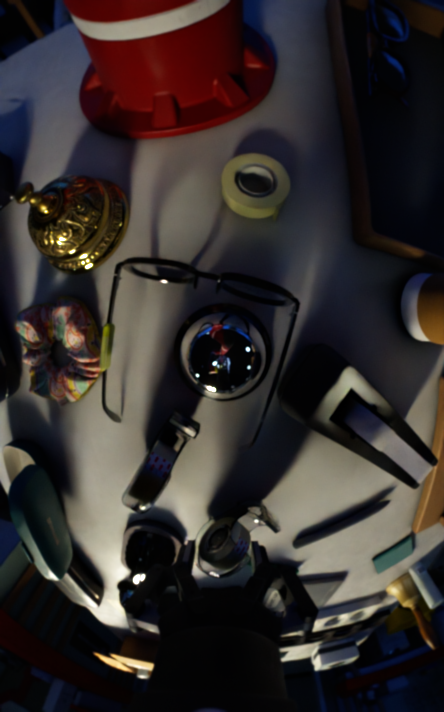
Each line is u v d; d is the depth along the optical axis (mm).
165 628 108
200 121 127
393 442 168
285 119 127
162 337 202
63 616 1044
